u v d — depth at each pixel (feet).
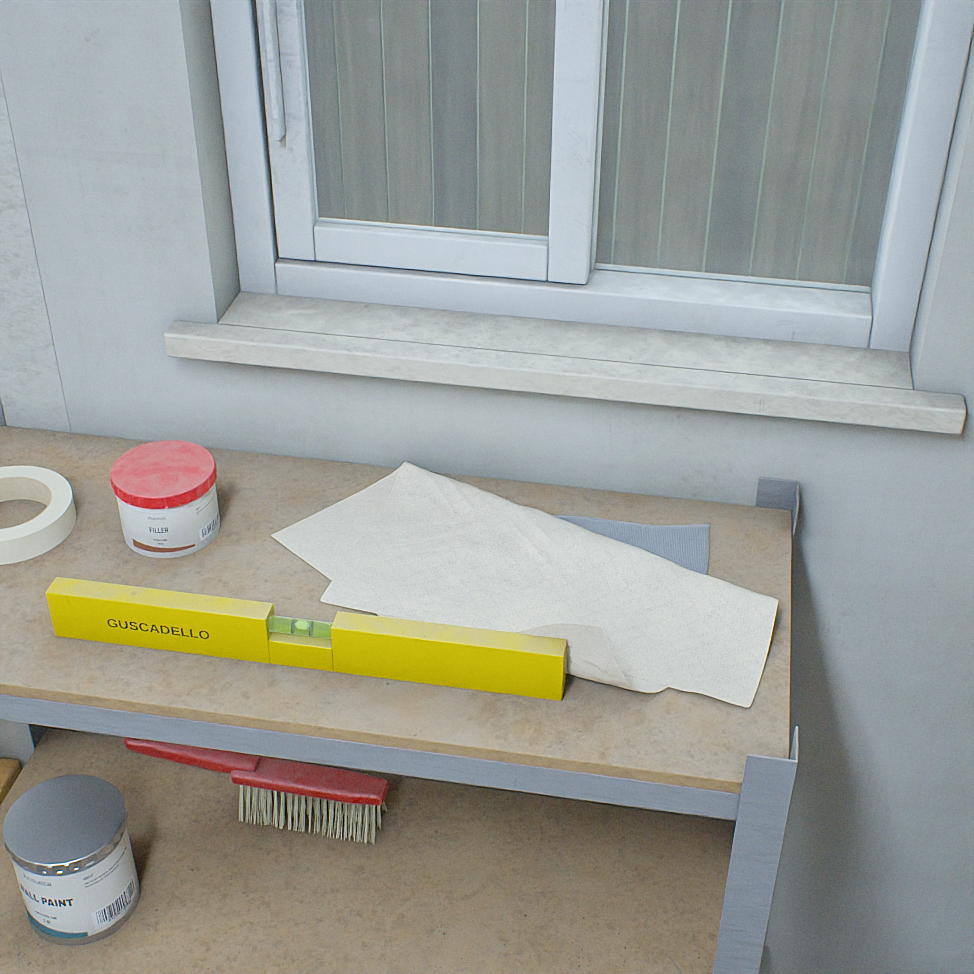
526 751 3.340
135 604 3.541
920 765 4.627
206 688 3.504
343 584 3.829
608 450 4.140
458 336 4.069
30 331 4.254
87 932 4.451
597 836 4.856
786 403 3.843
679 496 4.189
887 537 4.144
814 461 4.040
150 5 3.612
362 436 4.264
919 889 4.957
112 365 4.275
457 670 3.478
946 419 3.787
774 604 3.683
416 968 4.418
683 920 4.575
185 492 3.823
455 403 4.139
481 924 4.555
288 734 3.438
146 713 3.482
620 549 3.859
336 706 3.457
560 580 3.837
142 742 4.865
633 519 4.093
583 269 4.070
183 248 4.001
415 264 4.155
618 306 4.096
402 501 4.132
